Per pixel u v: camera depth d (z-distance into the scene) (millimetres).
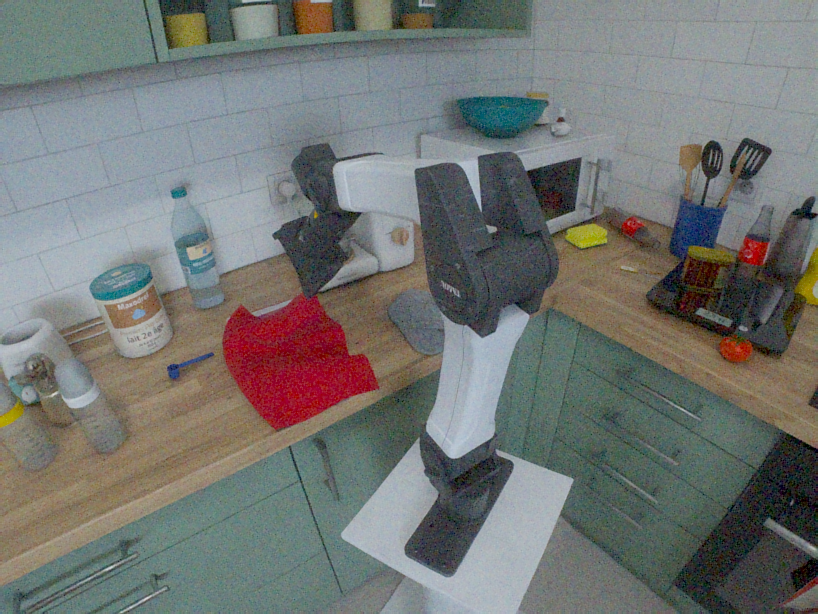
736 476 805
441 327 891
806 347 791
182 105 914
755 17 923
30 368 618
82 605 620
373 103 1202
